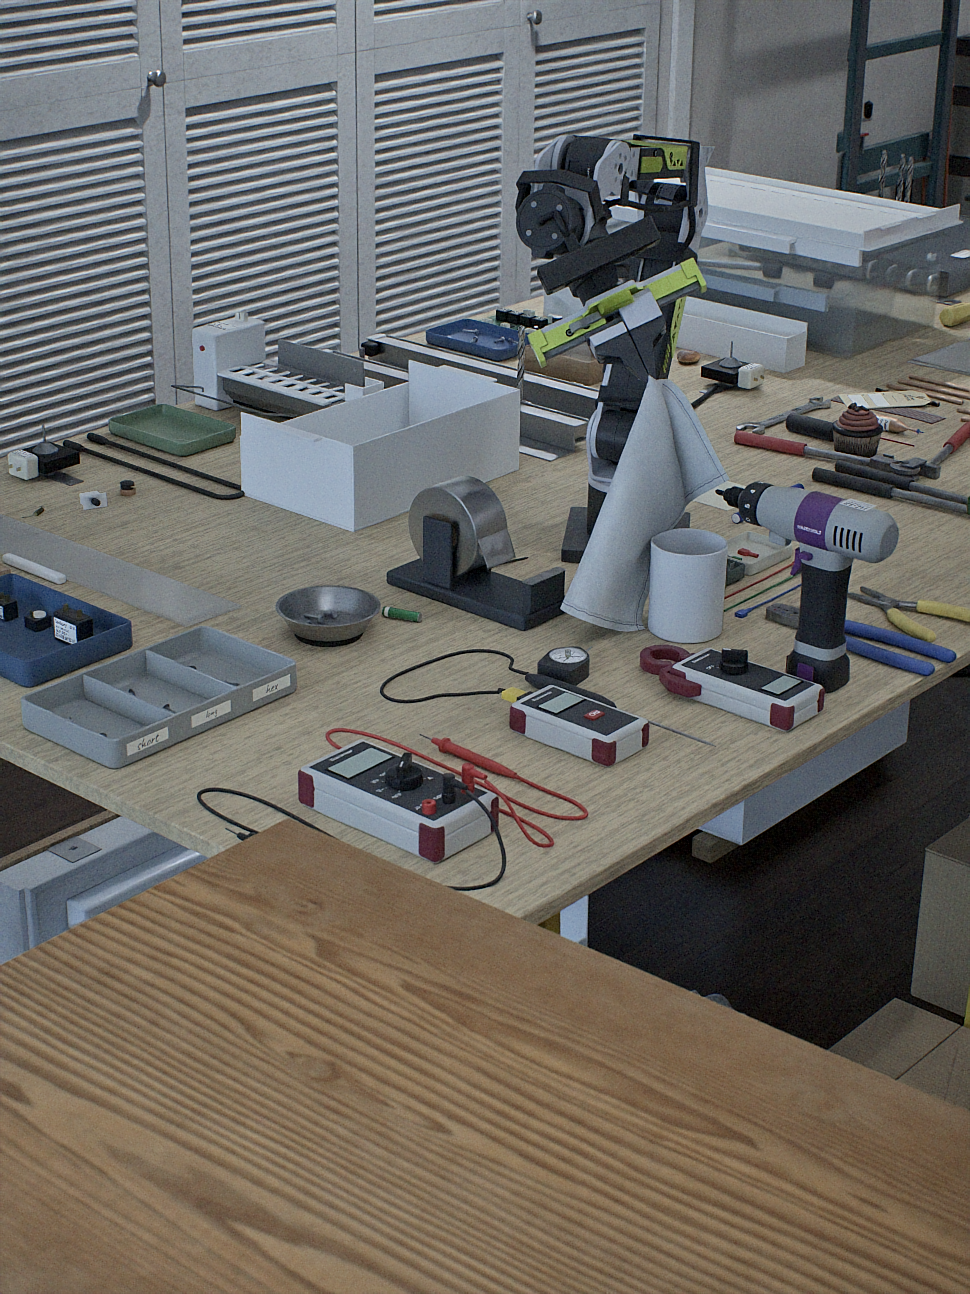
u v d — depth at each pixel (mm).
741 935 3332
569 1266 1144
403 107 4948
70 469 2803
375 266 5018
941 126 6231
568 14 5285
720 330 3270
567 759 2082
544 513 2678
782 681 2170
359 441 2859
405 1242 1160
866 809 3703
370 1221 1176
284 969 1401
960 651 2319
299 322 4905
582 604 2290
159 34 4362
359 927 1449
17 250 4249
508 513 2677
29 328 4323
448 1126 1253
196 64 4455
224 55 4505
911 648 2312
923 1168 1222
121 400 4565
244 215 4694
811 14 6006
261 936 1437
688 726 2149
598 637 2341
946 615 2393
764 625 2376
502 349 3242
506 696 2155
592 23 5362
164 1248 1153
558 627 2364
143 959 1410
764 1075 1301
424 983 1388
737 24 5761
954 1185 1208
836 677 2218
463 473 2737
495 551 2392
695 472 2310
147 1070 1299
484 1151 1232
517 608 2369
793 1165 1223
